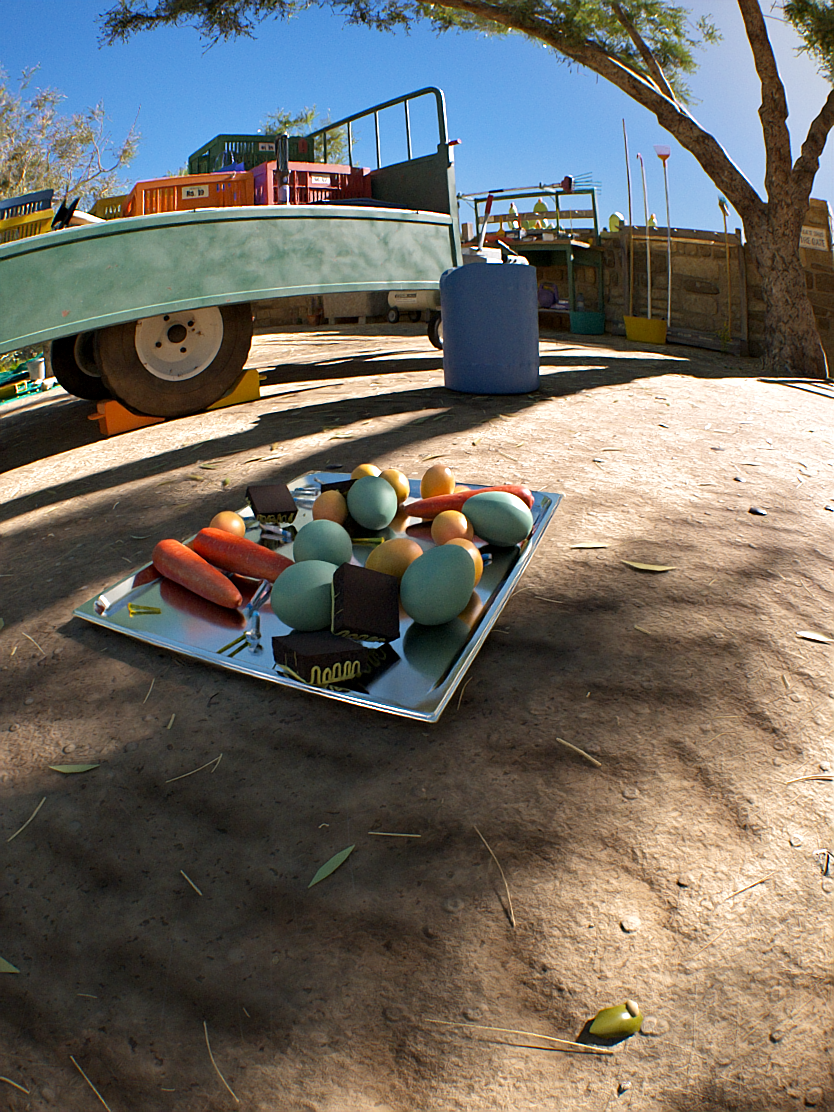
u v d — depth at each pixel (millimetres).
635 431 1185
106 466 1150
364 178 2121
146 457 1182
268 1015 197
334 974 224
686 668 431
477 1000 205
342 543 580
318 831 316
